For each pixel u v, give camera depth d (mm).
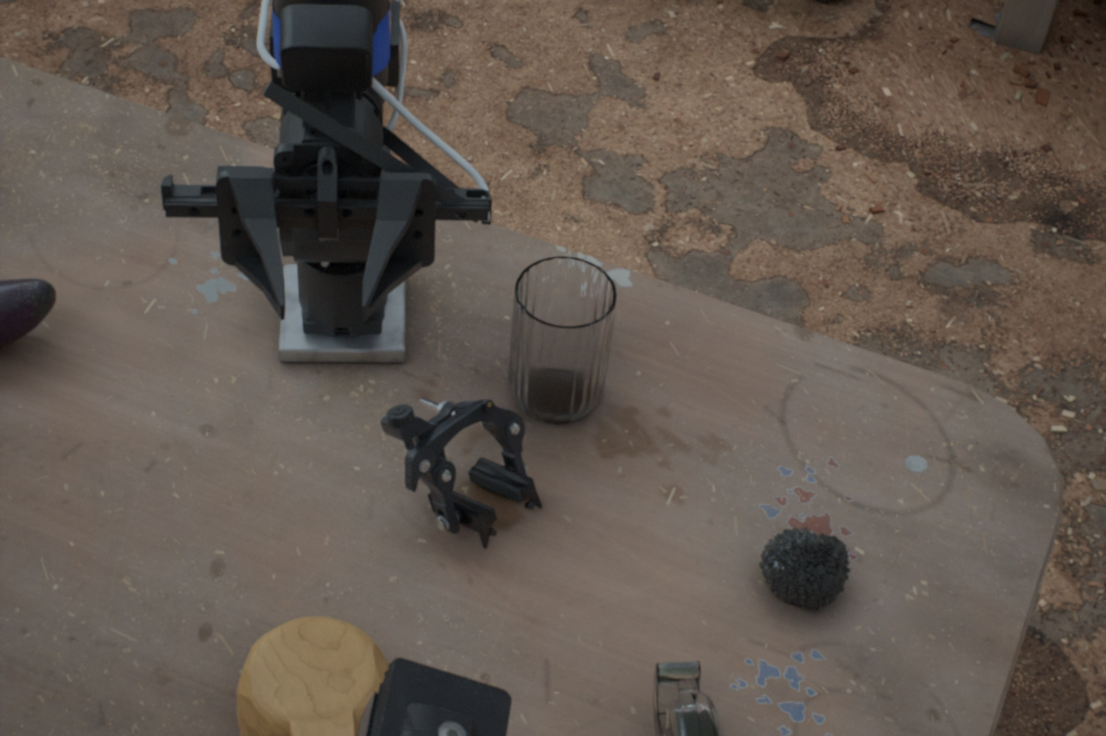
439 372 1313
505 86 2728
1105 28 2883
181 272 1363
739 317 1368
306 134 1023
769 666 1165
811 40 2848
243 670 1074
